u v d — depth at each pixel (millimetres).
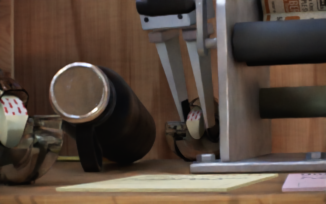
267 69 929
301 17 860
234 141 717
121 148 845
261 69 885
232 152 706
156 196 460
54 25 1162
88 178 656
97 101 709
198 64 961
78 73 714
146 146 938
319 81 1070
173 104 1116
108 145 798
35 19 1169
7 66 1002
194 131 991
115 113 750
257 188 495
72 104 710
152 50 1126
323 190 460
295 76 1078
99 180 624
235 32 713
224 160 696
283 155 852
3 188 544
